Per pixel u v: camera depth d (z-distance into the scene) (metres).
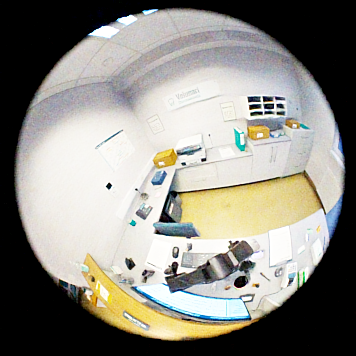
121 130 1.259
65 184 0.505
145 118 1.593
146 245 0.808
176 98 1.255
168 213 1.373
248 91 0.912
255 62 0.487
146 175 1.621
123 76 0.875
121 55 0.439
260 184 1.501
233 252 0.194
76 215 0.553
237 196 1.579
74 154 0.618
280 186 1.223
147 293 0.209
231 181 1.634
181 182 1.909
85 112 0.678
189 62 0.817
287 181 1.181
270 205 1.133
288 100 0.607
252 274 0.306
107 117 1.009
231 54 0.547
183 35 0.360
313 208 0.486
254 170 1.360
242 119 1.261
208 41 0.400
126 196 1.194
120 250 0.816
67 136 0.517
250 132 1.164
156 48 0.556
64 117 0.426
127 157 1.345
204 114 1.381
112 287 0.238
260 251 0.406
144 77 1.047
